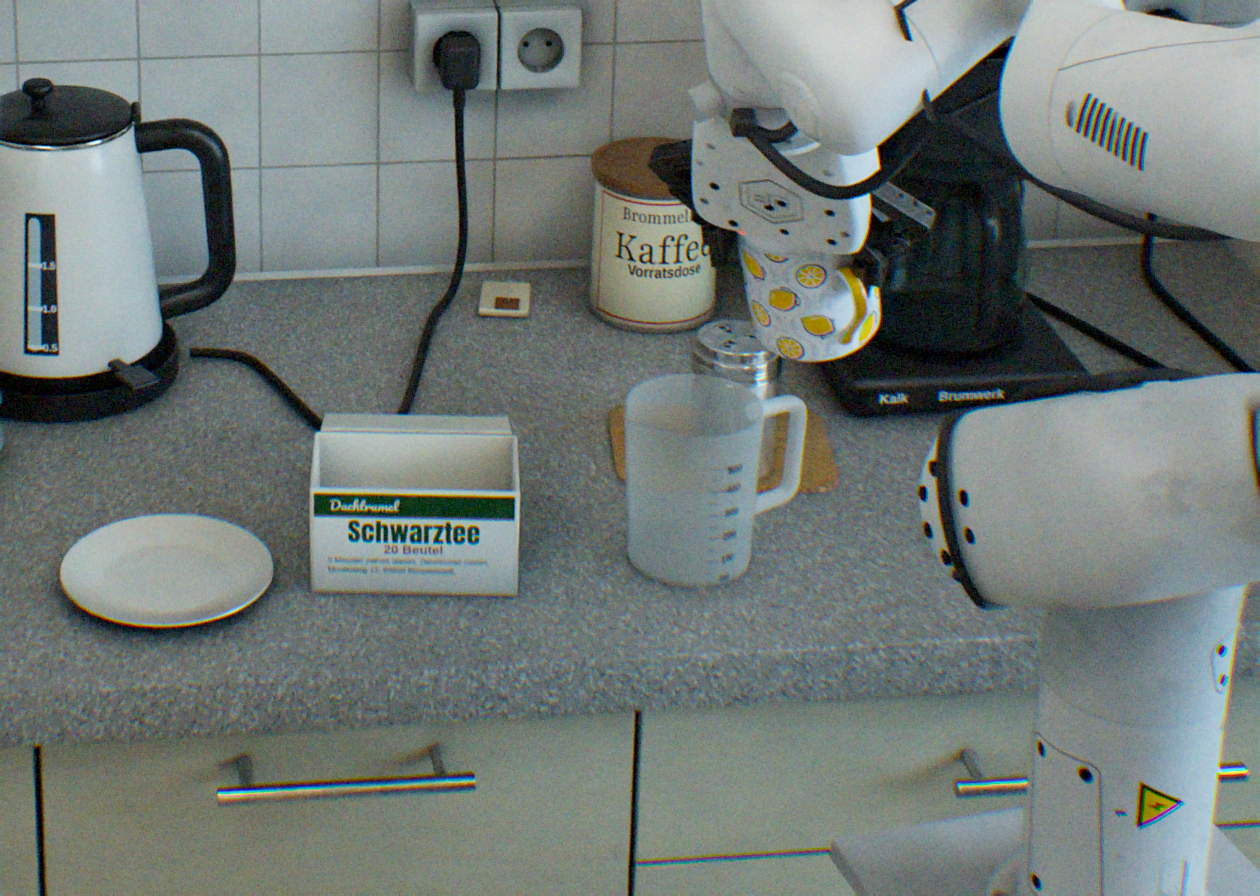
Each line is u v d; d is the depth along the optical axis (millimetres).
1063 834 1386
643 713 1796
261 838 1796
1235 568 1203
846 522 1902
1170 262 2328
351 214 2285
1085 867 1381
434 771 1763
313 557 1802
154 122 2067
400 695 1726
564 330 2197
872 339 2095
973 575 1309
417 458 1864
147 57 2222
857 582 1825
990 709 1824
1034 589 1261
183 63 2226
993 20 1340
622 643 1752
